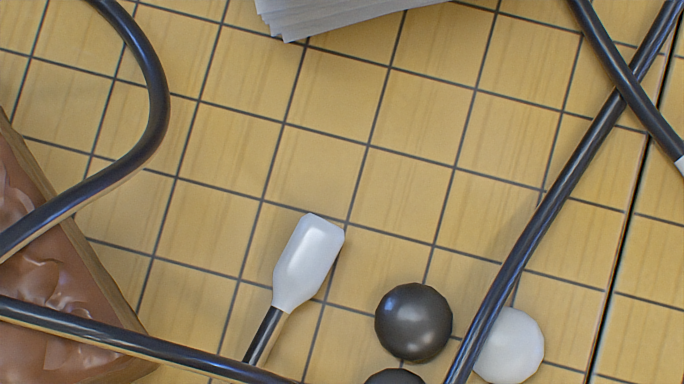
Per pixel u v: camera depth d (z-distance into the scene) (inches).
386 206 18.08
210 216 18.13
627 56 18.23
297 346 17.89
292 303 17.60
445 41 18.33
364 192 18.11
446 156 18.14
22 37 18.52
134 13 18.51
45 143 18.32
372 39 18.37
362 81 18.30
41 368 15.33
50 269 15.41
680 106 18.13
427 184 18.10
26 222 15.30
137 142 16.78
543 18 18.33
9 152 15.76
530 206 18.02
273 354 17.88
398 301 17.62
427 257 17.98
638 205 17.98
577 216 17.99
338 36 18.39
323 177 18.15
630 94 17.74
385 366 17.82
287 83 18.33
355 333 17.88
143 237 18.13
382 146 18.18
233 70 18.37
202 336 17.94
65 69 18.44
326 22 18.17
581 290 17.87
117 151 18.28
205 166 18.22
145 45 18.01
